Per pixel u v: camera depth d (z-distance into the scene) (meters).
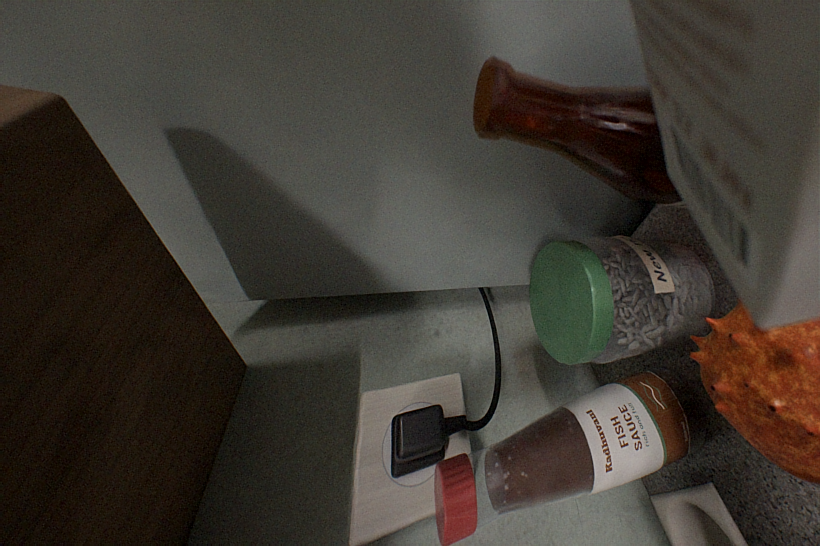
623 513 0.246
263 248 0.188
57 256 0.091
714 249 0.054
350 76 0.138
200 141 0.137
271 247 0.190
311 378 0.234
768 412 0.124
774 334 0.127
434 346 0.290
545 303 0.205
